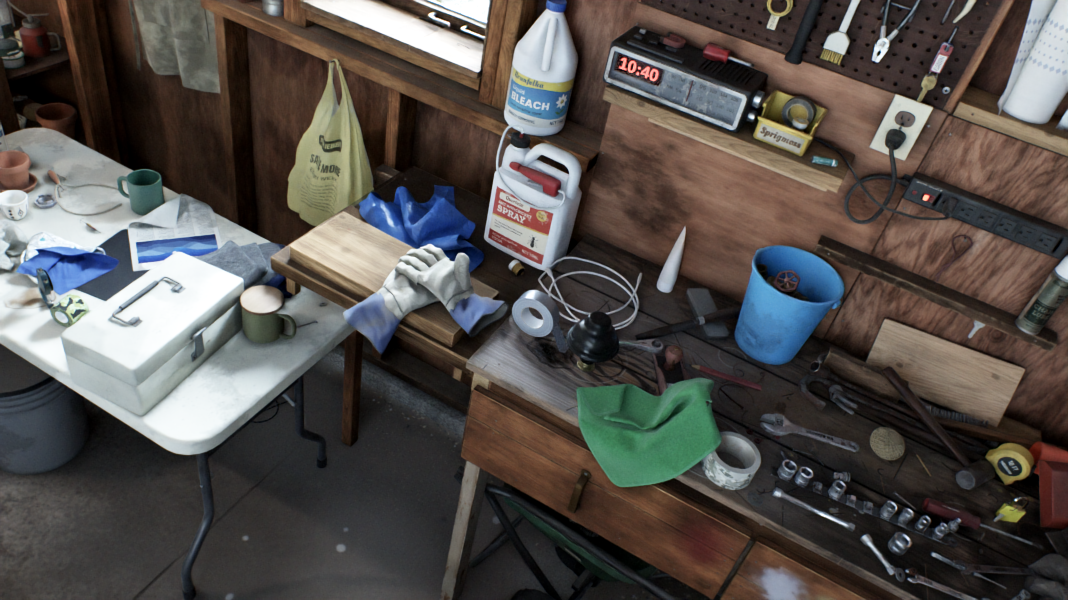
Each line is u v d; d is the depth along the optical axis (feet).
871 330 5.865
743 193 5.800
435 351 5.562
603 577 6.323
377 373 8.957
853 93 5.092
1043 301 5.029
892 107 4.954
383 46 6.715
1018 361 5.460
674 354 5.378
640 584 5.782
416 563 7.486
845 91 5.109
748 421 5.283
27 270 6.016
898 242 5.439
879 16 4.811
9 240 6.195
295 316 6.243
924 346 5.633
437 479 8.246
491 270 6.251
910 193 5.135
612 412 5.100
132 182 6.826
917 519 4.890
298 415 7.185
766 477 4.940
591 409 5.111
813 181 5.061
